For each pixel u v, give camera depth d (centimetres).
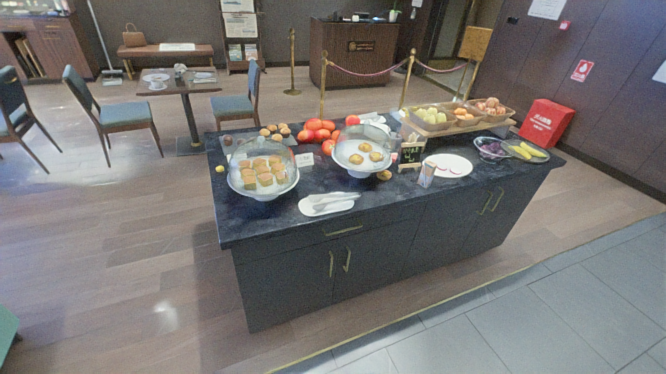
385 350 164.7
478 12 691.6
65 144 306.9
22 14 375.4
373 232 144.0
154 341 159.4
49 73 419.0
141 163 290.1
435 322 180.4
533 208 279.5
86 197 245.5
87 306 172.0
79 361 149.2
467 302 193.1
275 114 406.1
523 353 169.3
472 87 490.5
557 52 365.5
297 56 589.8
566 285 210.3
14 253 196.9
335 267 149.8
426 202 146.5
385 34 475.3
